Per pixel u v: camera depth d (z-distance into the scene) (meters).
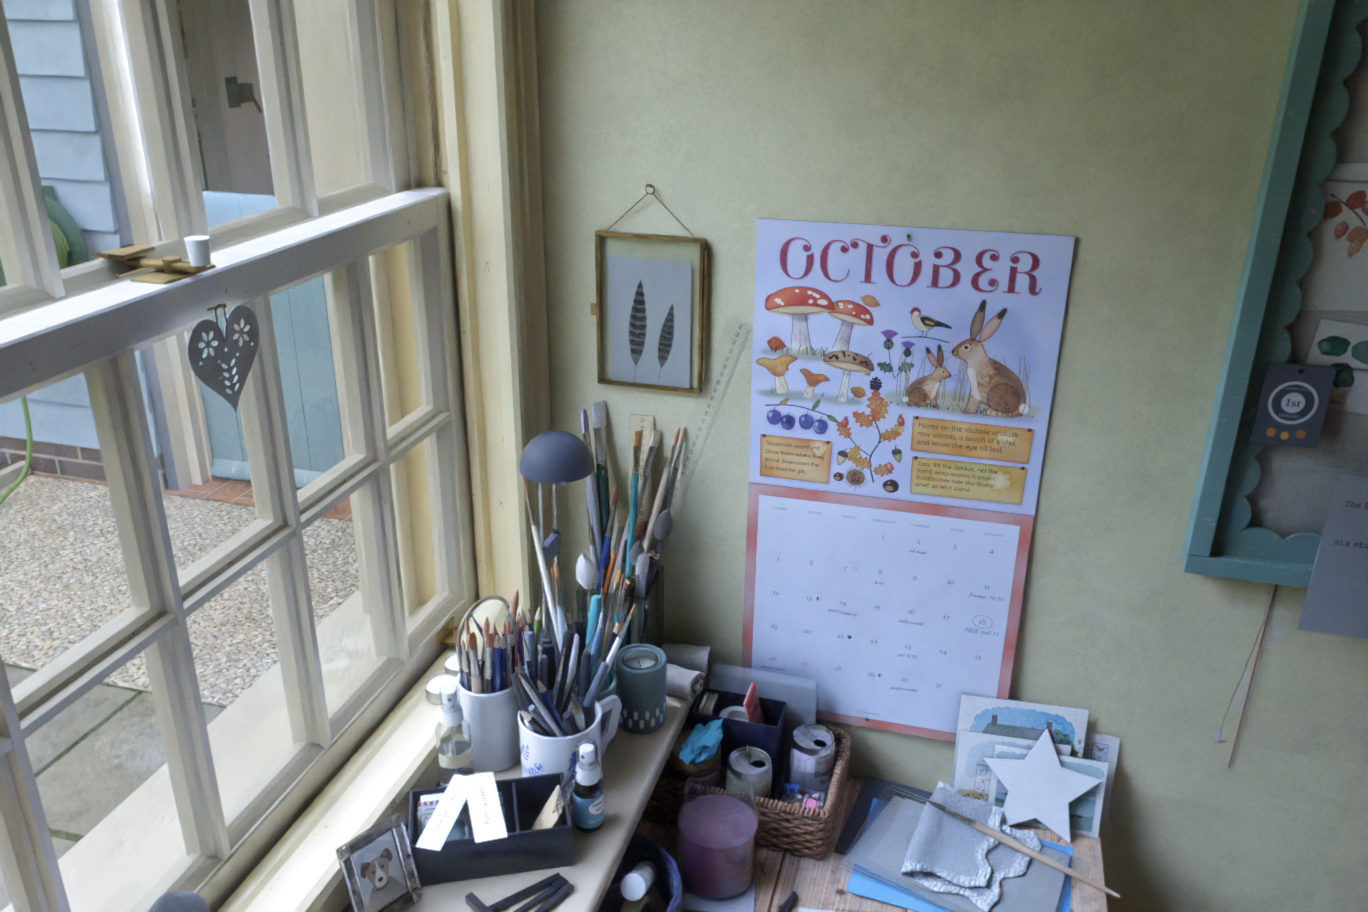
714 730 1.310
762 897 1.233
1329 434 1.124
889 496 1.283
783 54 1.133
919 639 1.335
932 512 1.274
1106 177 1.094
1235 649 1.243
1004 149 1.110
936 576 1.300
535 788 1.140
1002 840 1.293
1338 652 1.213
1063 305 1.148
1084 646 1.292
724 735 1.348
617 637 1.189
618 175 1.228
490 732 1.190
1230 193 1.070
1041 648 1.308
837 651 1.371
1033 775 1.327
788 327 1.238
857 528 1.306
